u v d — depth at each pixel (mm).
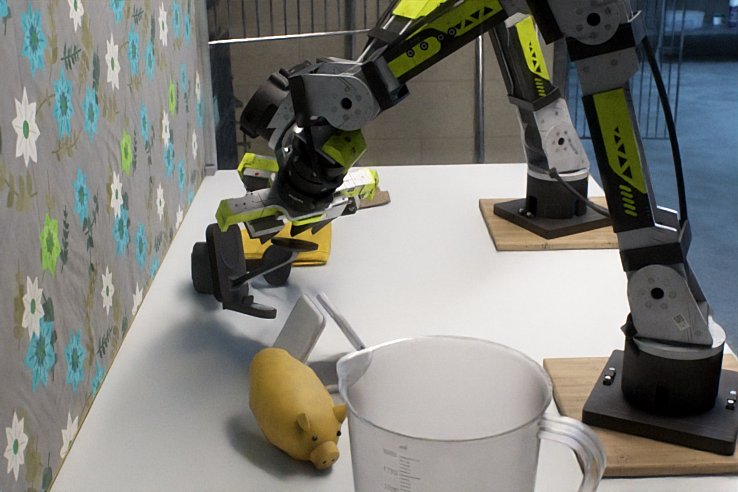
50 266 888
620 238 890
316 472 885
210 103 1779
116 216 1138
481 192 1666
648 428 897
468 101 3341
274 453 916
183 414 989
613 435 907
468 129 3374
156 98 1381
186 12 1641
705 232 3566
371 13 3248
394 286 1289
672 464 858
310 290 1284
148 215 1313
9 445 771
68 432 929
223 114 2710
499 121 3363
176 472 890
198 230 1520
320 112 945
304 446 875
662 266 880
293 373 913
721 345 900
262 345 1134
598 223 1441
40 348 854
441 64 3301
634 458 869
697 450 877
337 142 959
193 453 920
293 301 1252
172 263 1389
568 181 1425
